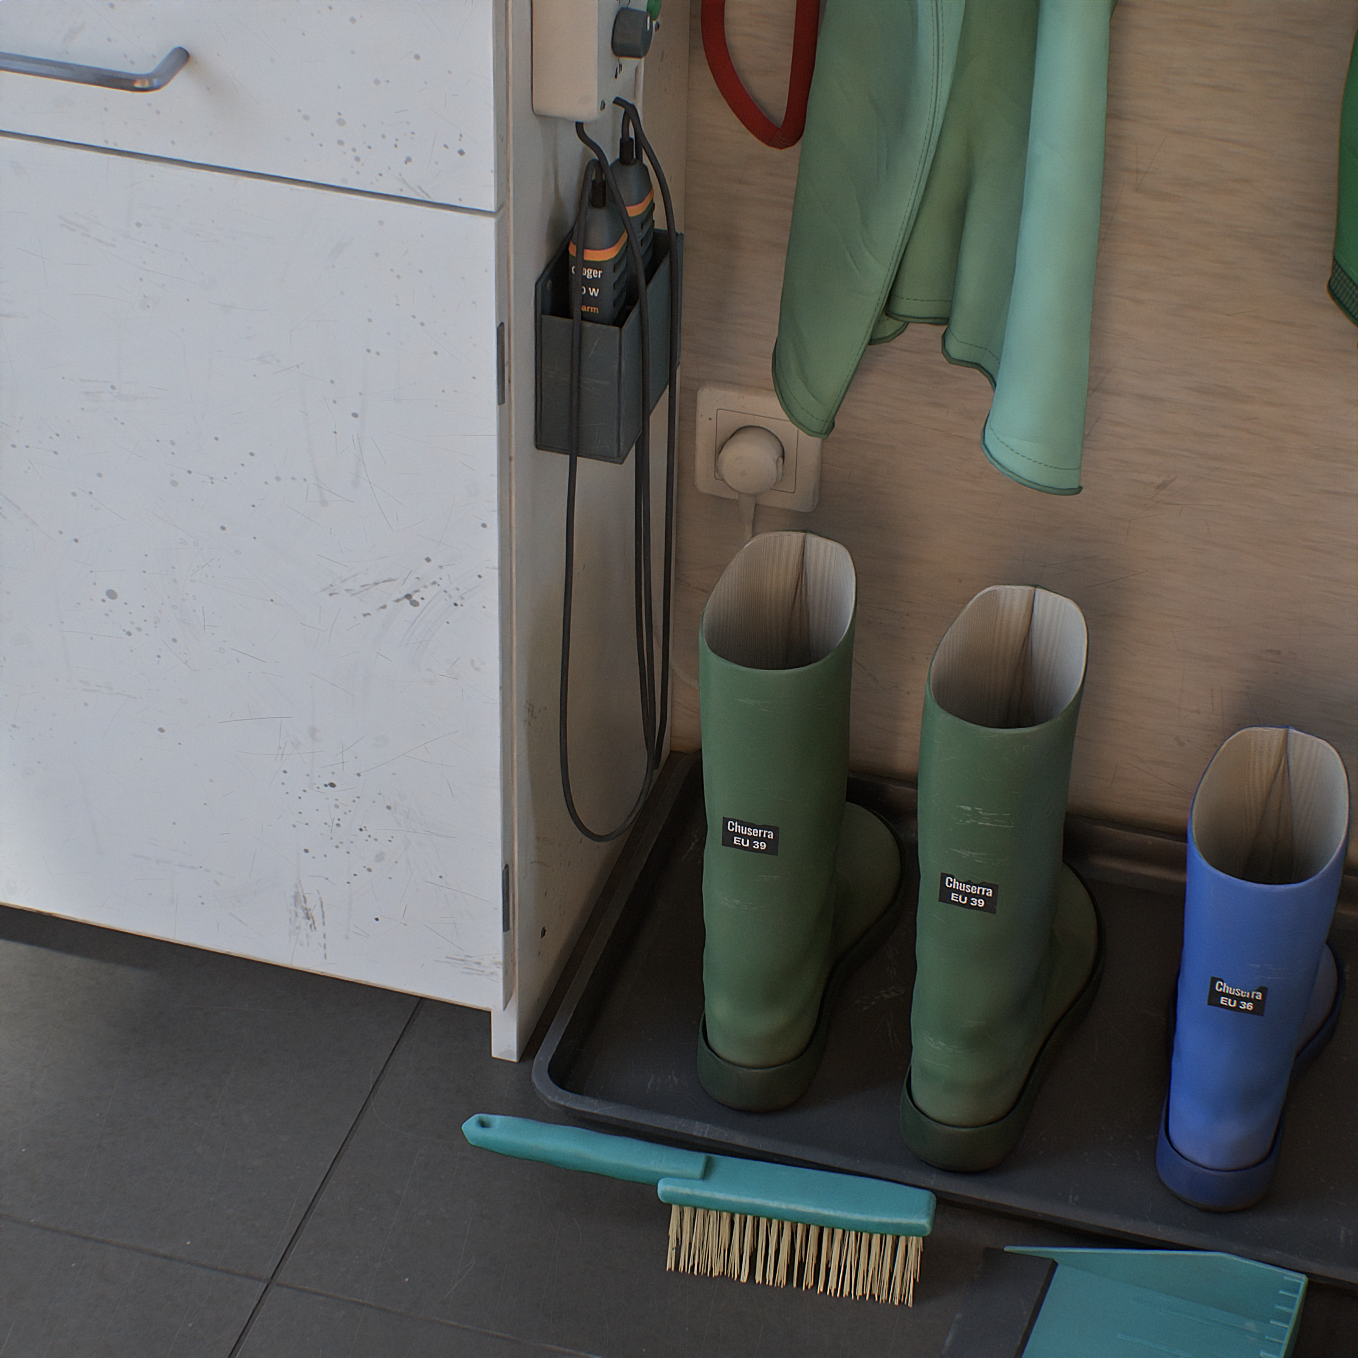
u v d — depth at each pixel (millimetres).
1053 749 1918
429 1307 2020
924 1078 2085
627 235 1932
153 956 2263
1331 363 2127
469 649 1978
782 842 2009
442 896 2097
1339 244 2009
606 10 1795
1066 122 1900
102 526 2004
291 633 2010
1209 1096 2039
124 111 1833
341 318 1870
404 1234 2067
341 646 2005
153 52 1806
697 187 2184
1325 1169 2125
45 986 2237
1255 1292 2010
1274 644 2258
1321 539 2201
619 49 1818
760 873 2029
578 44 1791
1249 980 1961
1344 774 1978
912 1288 2041
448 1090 2168
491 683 1988
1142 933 2301
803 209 2060
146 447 1961
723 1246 2041
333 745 2051
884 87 1967
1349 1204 2102
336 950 2149
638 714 2332
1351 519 2187
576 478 2056
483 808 2046
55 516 2010
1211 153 2068
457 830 2062
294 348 1891
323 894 2124
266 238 1854
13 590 2053
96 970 2251
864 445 2260
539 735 2086
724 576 2001
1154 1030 2224
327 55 1777
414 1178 2105
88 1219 2071
